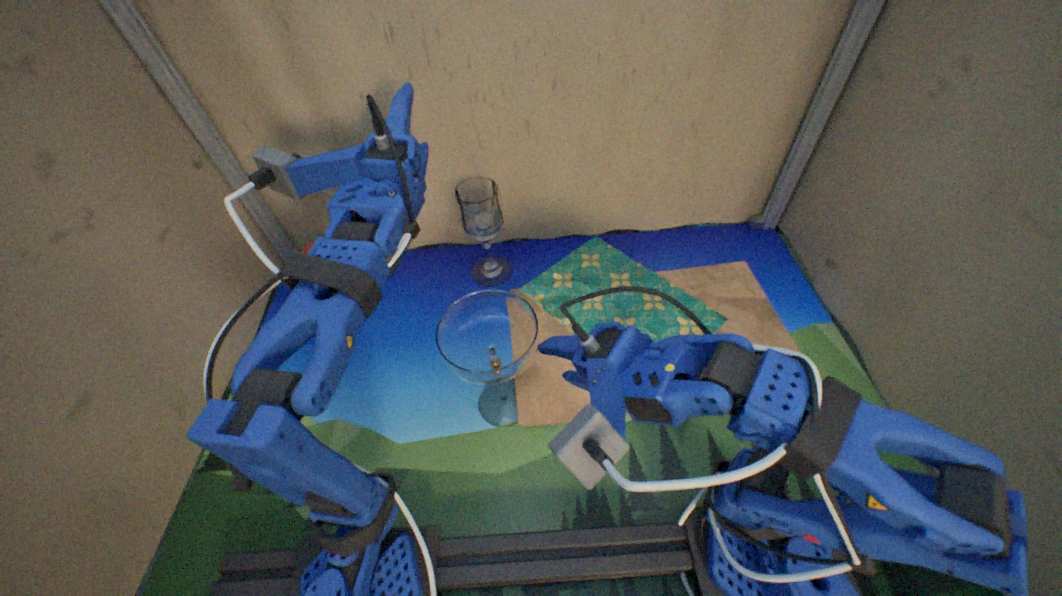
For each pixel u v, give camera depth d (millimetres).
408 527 427
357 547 346
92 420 414
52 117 399
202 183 581
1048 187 347
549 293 671
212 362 298
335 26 496
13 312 359
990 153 394
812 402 239
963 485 225
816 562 285
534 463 506
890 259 513
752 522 327
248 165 624
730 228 746
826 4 504
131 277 469
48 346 382
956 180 427
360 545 347
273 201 674
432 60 527
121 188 460
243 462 253
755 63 555
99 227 437
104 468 422
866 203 537
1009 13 365
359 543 345
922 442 237
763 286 658
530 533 422
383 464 516
